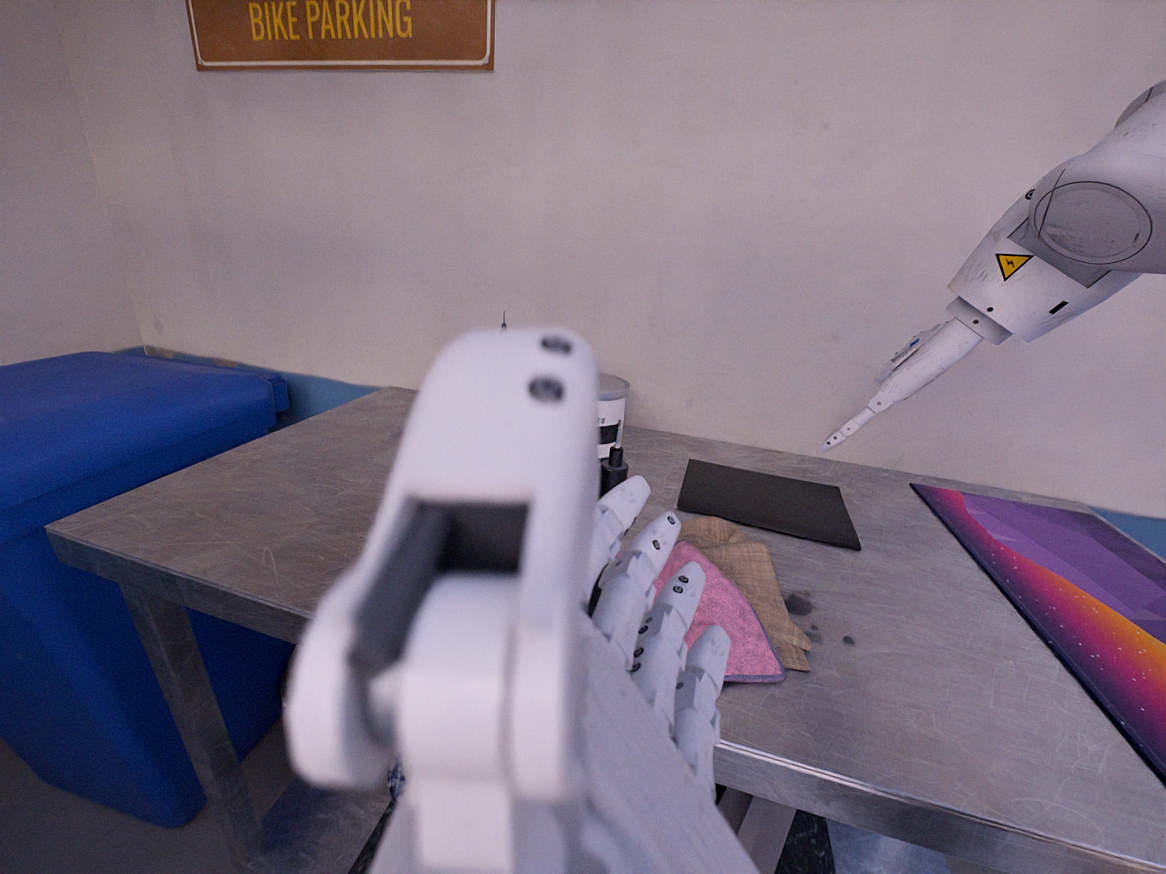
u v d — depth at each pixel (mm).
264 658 1019
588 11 632
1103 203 277
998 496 666
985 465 700
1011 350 639
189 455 744
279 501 513
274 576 403
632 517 156
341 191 825
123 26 824
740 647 357
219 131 848
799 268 675
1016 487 699
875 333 678
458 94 715
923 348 408
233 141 847
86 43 857
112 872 828
